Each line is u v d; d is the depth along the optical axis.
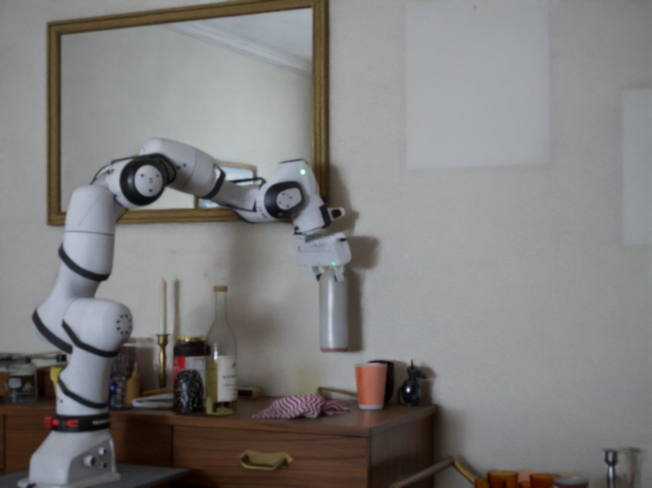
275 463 2.536
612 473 2.530
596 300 2.693
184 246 3.164
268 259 3.055
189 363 2.982
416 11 2.891
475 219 2.818
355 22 2.961
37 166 3.378
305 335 3.006
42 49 3.377
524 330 2.763
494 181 2.800
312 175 2.811
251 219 2.825
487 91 2.811
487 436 2.797
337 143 2.976
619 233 2.673
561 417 2.723
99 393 2.436
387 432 2.556
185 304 3.159
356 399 2.942
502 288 2.787
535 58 2.763
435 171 2.864
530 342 2.756
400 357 2.894
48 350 3.350
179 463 2.640
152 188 2.470
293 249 3.024
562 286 2.727
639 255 2.653
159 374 3.096
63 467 2.340
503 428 2.781
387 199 2.916
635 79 2.664
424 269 2.871
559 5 2.740
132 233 3.235
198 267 3.144
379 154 2.927
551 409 2.733
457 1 2.847
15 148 3.413
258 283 3.066
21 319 3.393
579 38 2.719
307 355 3.002
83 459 2.377
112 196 2.500
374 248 2.928
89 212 2.447
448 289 2.844
